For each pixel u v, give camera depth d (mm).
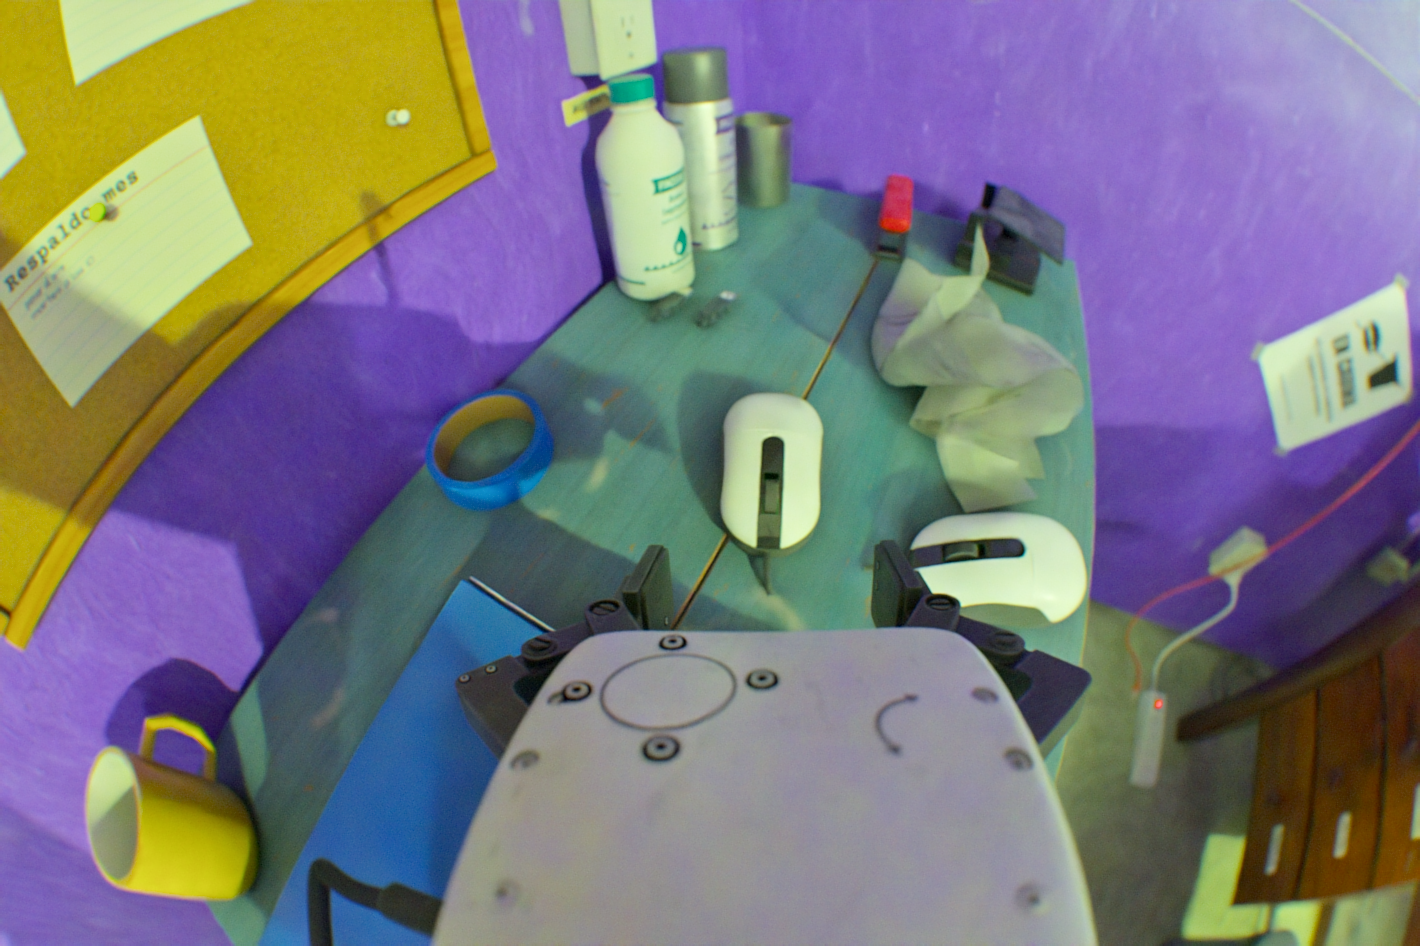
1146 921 446
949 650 97
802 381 370
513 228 364
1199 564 701
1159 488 666
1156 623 872
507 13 260
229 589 222
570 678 96
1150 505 698
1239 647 750
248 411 216
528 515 307
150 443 150
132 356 134
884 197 481
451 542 296
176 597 184
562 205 402
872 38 463
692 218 473
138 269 124
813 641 107
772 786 63
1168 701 748
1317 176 238
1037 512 285
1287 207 292
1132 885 514
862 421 342
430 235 298
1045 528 239
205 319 168
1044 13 340
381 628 257
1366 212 204
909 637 105
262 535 242
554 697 92
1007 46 392
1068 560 227
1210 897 414
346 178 214
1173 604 806
